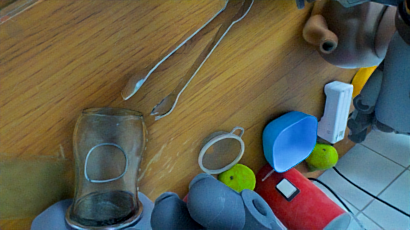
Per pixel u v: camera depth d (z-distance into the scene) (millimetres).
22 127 230
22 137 234
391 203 480
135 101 273
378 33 265
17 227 272
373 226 466
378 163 545
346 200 520
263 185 425
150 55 258
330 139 453
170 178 351
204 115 329
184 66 283
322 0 305
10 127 225
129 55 248
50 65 219
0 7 267
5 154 233
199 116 326
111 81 251
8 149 233
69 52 221
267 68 346
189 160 353
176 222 78
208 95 318
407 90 191
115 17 227
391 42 189
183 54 276
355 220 447
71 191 284
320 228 334
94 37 226
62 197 282
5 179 243
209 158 371
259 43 320
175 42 265
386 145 566
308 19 309
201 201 70
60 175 269
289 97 398
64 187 277
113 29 230
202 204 69
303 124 417
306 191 379
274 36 327
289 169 427
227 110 345
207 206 69
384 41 272
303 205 364
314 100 435
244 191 80
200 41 278
